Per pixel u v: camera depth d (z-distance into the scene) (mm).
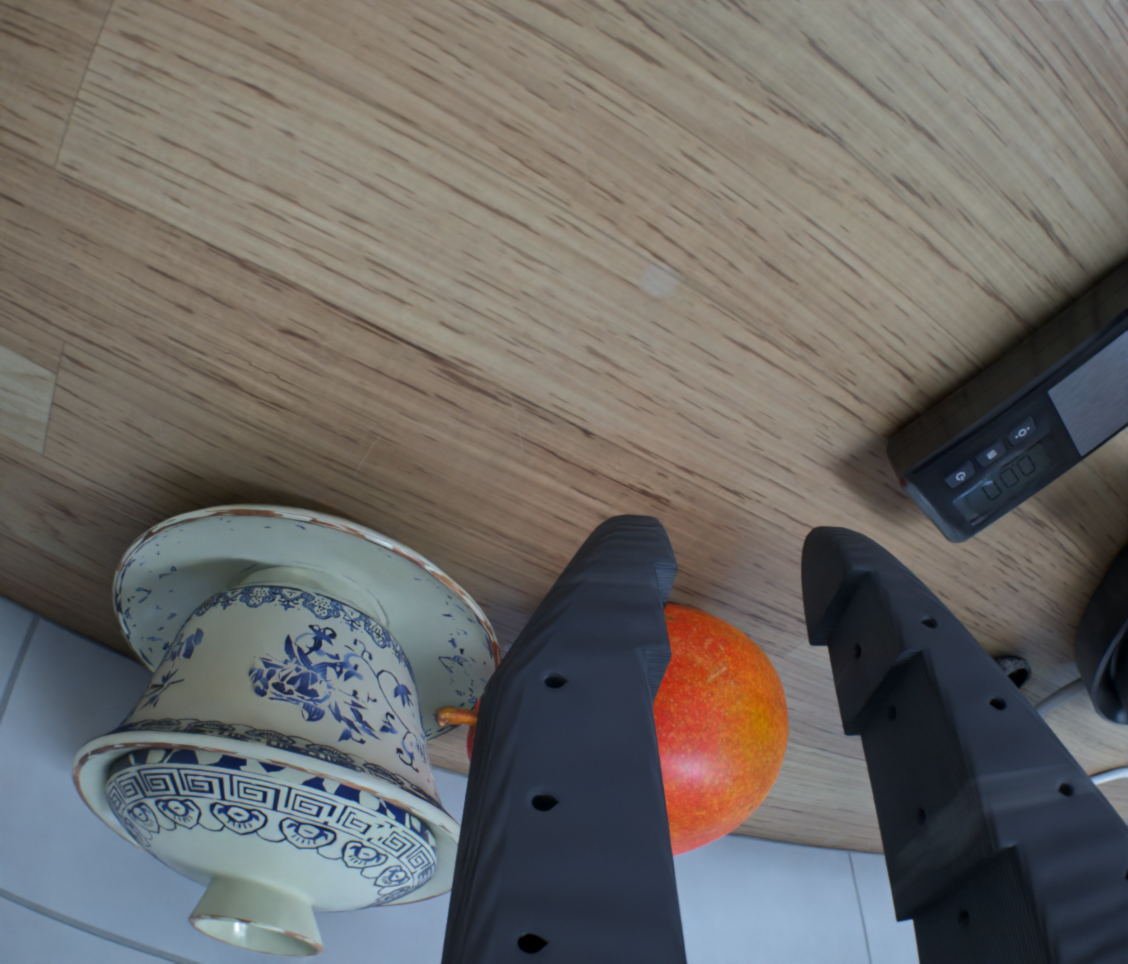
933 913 55
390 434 183
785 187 147
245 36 120
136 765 137
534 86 132
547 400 179
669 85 133
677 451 190
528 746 51
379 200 145
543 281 159
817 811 343
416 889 173
